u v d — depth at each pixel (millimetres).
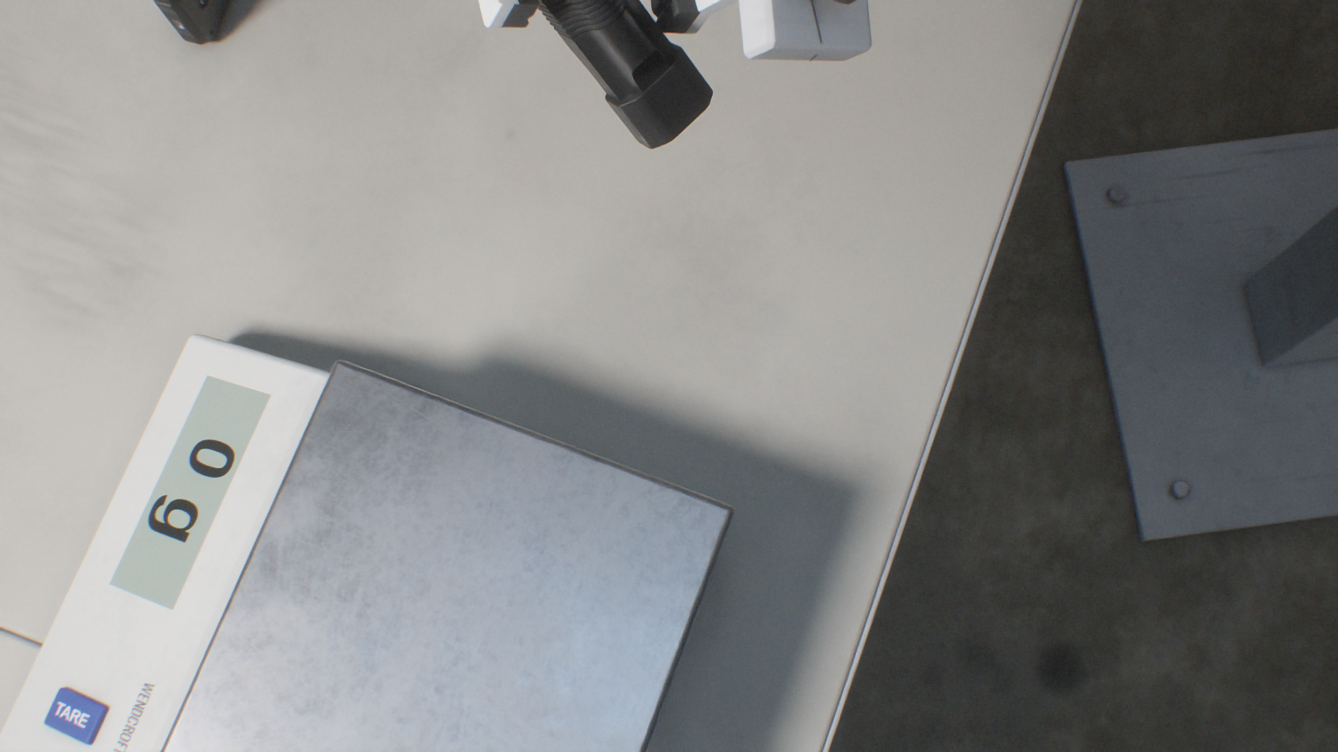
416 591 686
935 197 820
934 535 1677
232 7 845
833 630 760
